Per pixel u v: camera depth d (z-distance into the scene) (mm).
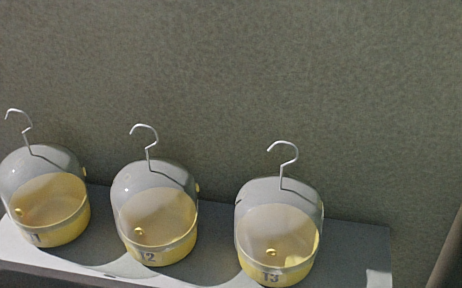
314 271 798
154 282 789
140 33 716
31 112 872
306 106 737
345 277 788
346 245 837
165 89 774
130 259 825
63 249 844
